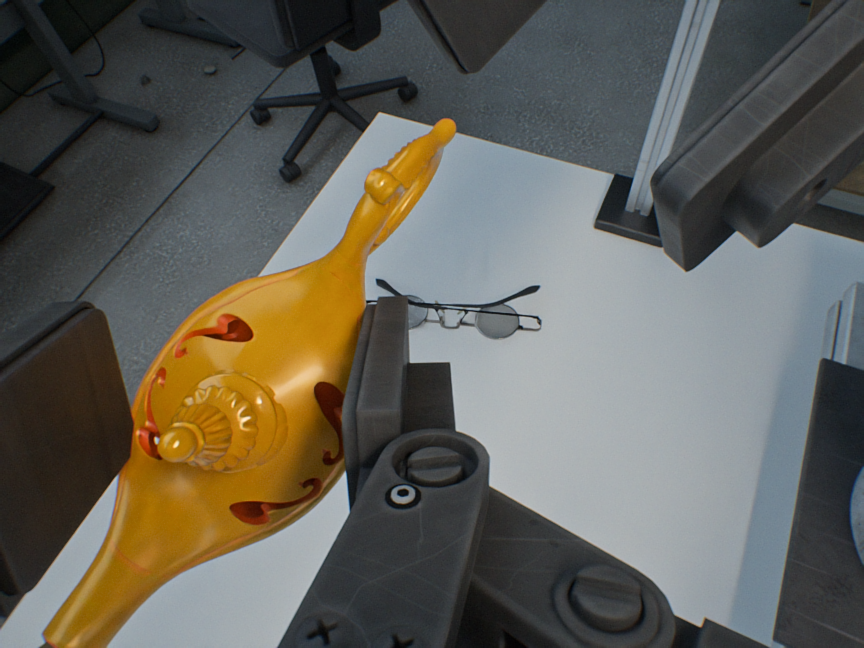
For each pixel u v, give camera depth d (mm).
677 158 81
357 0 1377
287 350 109
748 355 440
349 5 1392
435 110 1957
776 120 76
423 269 498
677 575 366
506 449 414
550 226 514
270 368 108
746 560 368
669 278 479
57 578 388
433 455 66
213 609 373
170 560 108
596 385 435
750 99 77
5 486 78
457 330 466
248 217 1765
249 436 97
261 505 113
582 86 1975
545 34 2132
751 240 90
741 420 415
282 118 1984
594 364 444
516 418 426
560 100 1946
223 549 111
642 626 51
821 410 366
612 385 434
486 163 557
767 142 80
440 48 127
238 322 124
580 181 538
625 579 53
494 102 1960
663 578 366
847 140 79
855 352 392
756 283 471
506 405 431
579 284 481
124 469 111
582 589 54
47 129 2033
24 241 1772
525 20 129
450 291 485
